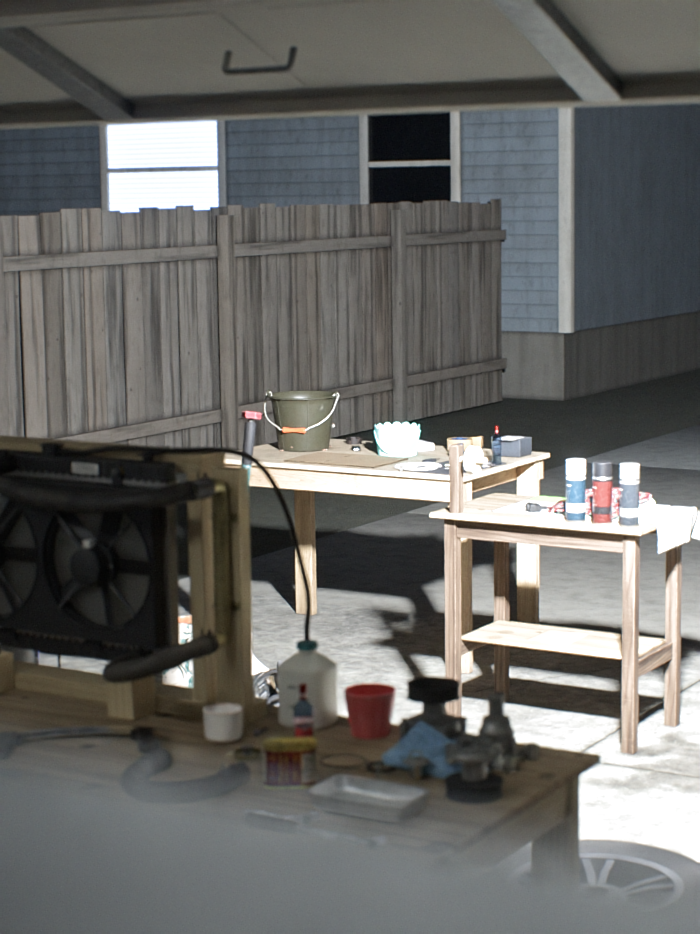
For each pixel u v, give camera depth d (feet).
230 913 0.911
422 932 0.884
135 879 0.958
